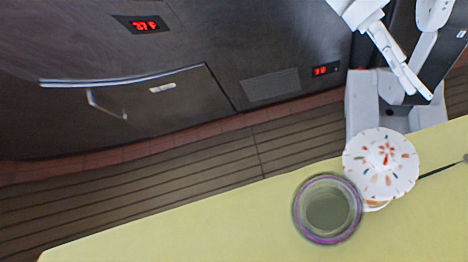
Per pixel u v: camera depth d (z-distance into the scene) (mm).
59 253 470
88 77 1043
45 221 1381
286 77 1413
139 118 1283
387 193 360
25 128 1230
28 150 1349
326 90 1733
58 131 1266
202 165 1510
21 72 1017
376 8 413
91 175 1469
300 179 530
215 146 1574
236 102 1466
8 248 1346
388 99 1077
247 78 1322
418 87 451
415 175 373
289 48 1236
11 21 894
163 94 1196
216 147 1559
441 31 669
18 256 1331
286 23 1100
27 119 1189
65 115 1190
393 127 1405
